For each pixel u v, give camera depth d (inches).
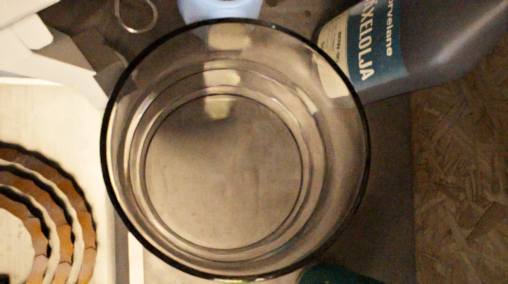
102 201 9.56
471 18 7.48
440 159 13.75
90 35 4.03
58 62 3.32
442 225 13.54
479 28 7.49
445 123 13.62
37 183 8.97
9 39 2.84
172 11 10.98
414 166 14.86
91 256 8.92
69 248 8.73
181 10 4.55
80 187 9.37
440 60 8.11
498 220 11.67
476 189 12.39
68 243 8.73
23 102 8.98
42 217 8.95
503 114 11.68
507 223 11.41
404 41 8.67
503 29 7.51
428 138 14.29
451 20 7.73
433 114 14.13
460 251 12.83
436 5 7.99
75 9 9.82
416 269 14.53
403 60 8.77
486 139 12.15
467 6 7.50
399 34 8.80
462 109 13.01
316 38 12.58
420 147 14.62
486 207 12.05
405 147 14.69
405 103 14.90
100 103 4.16
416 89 9.65
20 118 8.93
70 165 9.31
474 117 12.58
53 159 9.16
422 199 14.42
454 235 13.07
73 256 9.17
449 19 7.76
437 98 13.99
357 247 13.23
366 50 9.90
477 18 7.41
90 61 3.86
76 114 9.47
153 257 10.15
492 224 11.84
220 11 3.93
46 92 9.22
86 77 3.72
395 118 14.59
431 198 14.03
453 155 13.25
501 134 11.71
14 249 8.65
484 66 12.33
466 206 12.70
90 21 9.96
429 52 8.15
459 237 12.89
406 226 14.35
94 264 9.36
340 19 11.44
